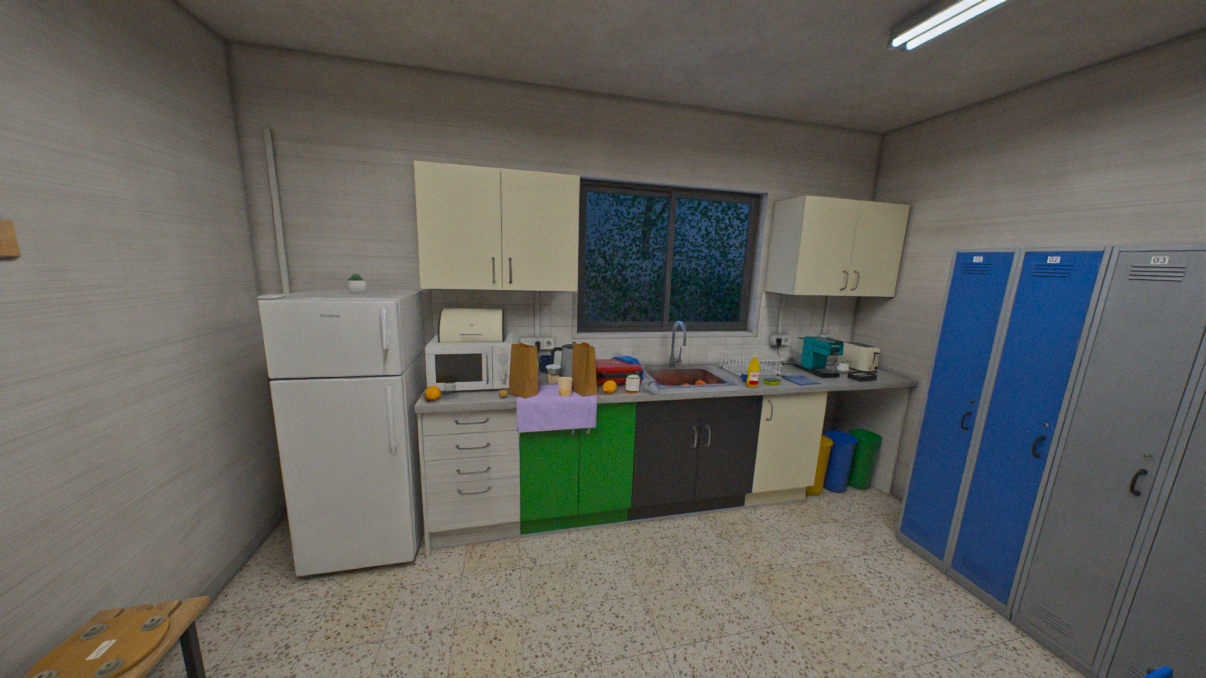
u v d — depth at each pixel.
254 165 2.157
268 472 2.340
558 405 2.179
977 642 1.832
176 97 1.722
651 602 1.982
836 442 2.939
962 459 2.131
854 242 2.787
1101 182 1.930
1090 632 1.667
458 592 1.999
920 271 2.784
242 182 2.144
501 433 2.190
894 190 2.964
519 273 2.284
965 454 2.117
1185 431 1.426
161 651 1.216
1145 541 1.519
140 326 1.540
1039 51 1.851
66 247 1.286
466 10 1.702
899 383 2.766
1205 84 1.640
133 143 1.521
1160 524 1.483
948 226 2.603
